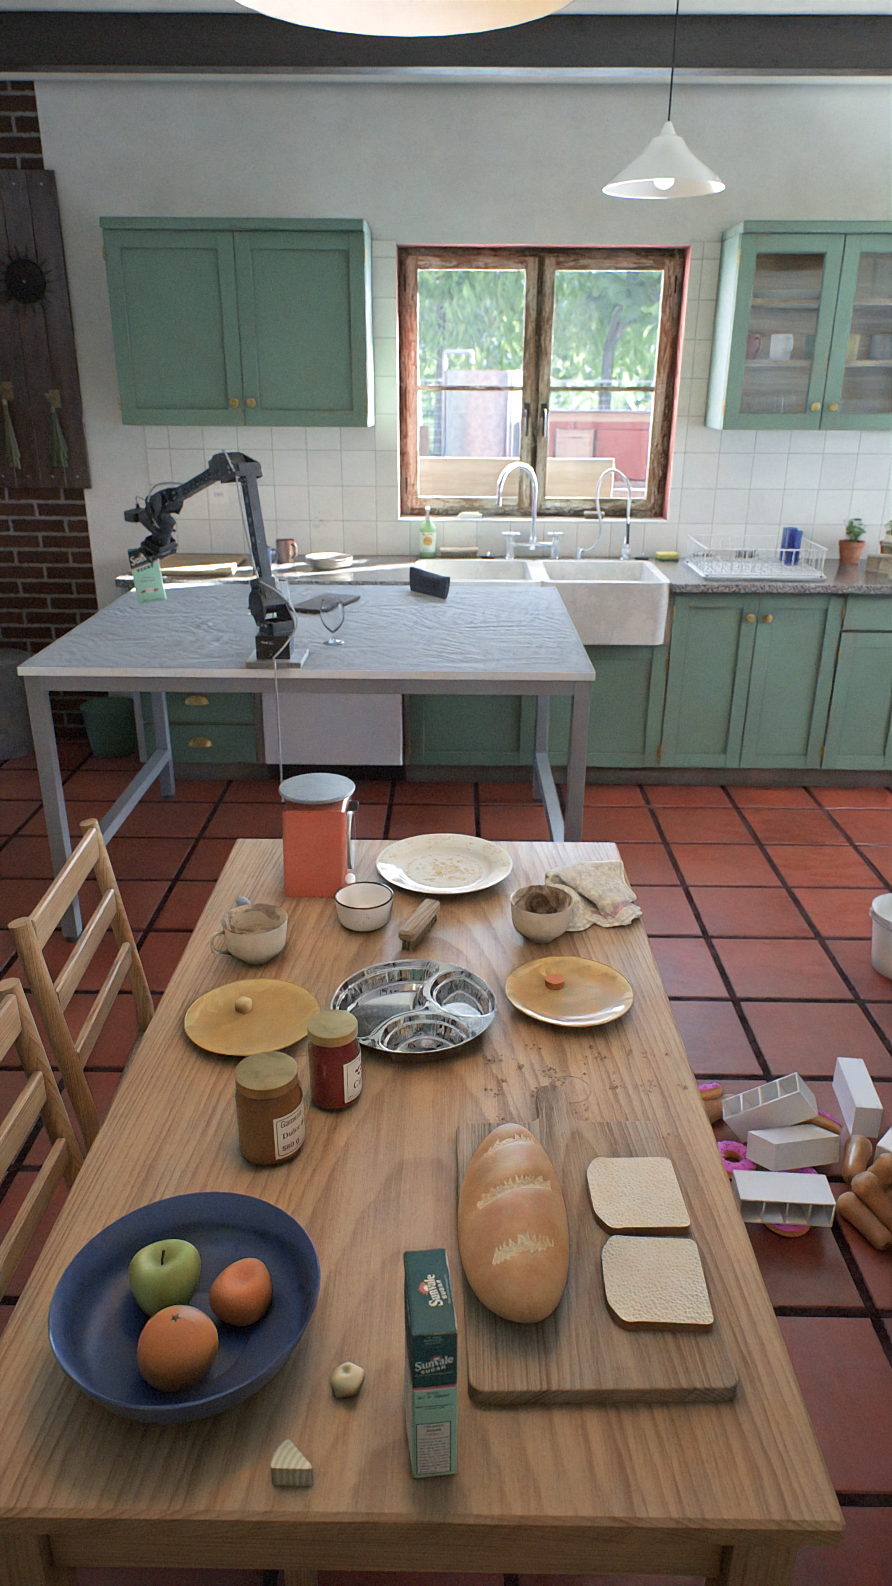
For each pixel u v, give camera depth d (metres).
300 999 1.603
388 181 4.172
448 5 1.065
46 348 4.404
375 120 4.094
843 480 4.576
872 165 4.132
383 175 4.164
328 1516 0.899
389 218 4.221
